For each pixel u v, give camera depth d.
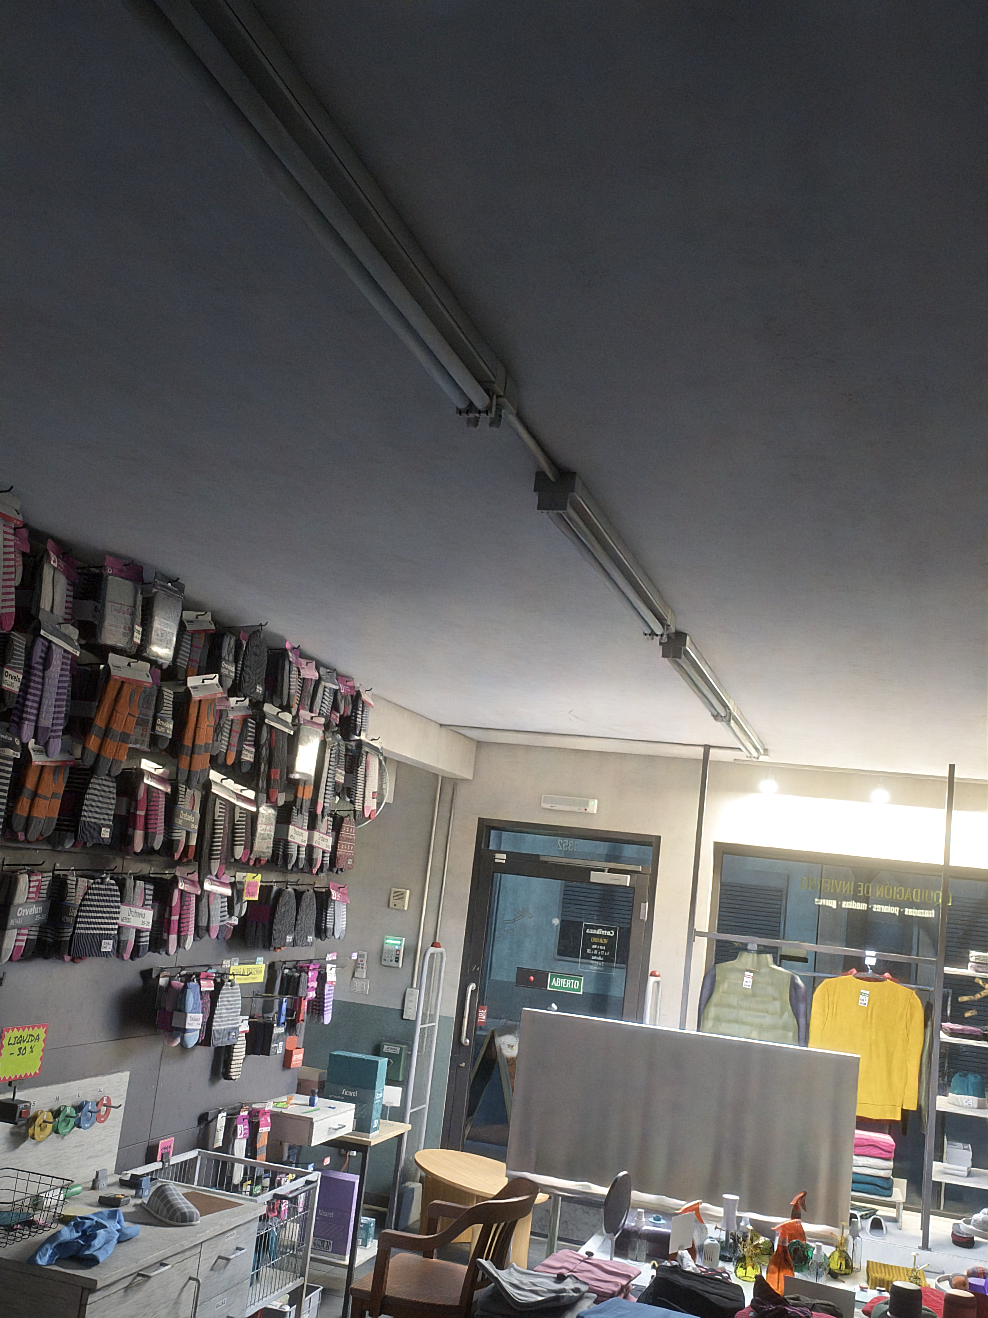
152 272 1.974
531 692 5.777
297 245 1.833
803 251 1.688
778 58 1.314
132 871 4.486
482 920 7.807
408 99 1.456
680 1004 7.388
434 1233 5.163
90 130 1.597
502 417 2.415
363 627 4.685
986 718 5.076
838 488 2.592
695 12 1.260
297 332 2.135
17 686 3.618
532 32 1.318
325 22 1.340
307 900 5.579
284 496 3.110
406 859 8.011
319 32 1.357
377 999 7.890
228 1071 5.139
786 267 1.734
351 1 1.303
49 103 1.548
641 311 1.914
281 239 1.821
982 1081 6.380
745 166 1.511
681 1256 3.990
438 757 7.374
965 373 1.996
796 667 4.492
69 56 1.450
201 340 2.215
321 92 1.462
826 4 1.228
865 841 7.280
